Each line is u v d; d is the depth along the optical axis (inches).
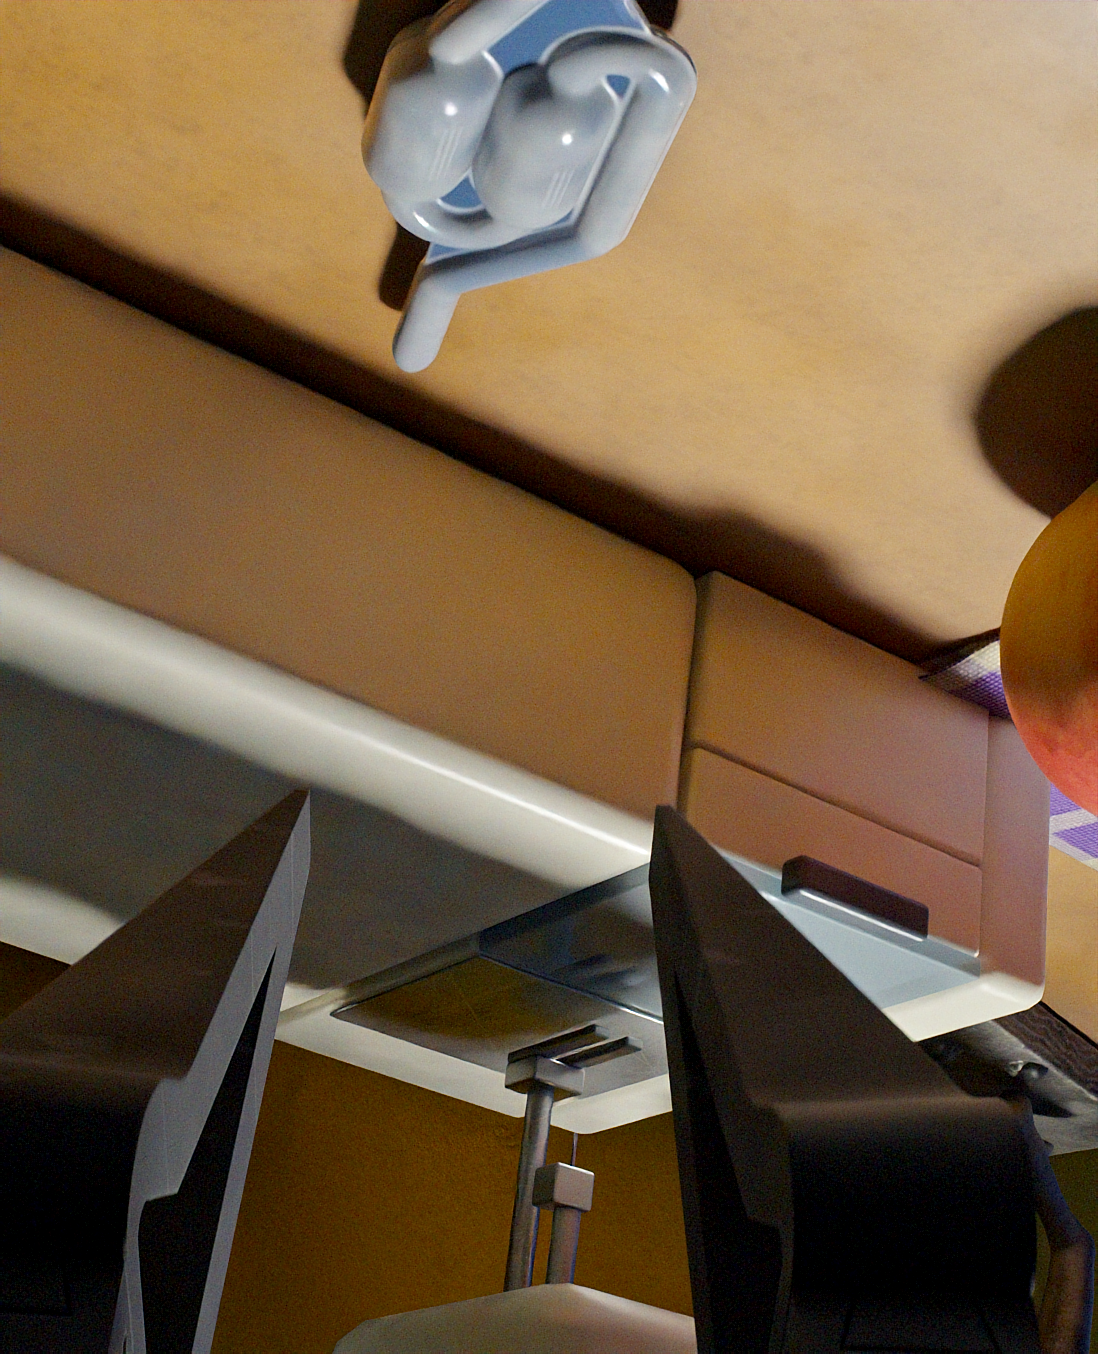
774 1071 8.50
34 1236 7.59
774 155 17.60
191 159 18.39
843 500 21.62
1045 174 17.42
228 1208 9.37
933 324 19.18
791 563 22.70
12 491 18.71
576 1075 25.31
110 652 19.16
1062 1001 31.83
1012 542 21.92
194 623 19.30
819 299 19.06
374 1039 26.80
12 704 20.23
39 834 22.68
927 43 16.37
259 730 20.11
